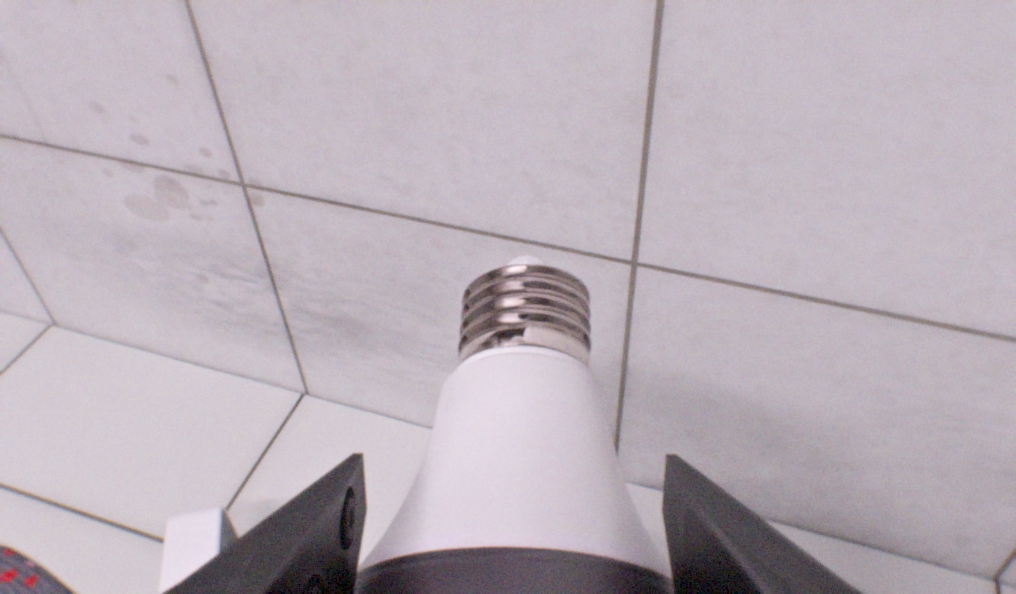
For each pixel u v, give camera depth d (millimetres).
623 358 402
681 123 307
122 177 439
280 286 456
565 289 155
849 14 261
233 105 377
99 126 418
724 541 95
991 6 246
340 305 450
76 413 510
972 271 307
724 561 95
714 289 354
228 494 465
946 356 337
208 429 499
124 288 511
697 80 293
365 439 490
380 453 482
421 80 333
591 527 116
